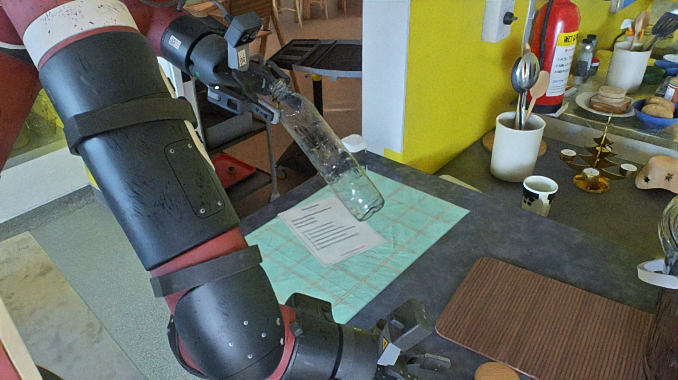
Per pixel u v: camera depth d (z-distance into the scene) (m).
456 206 1.163
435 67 1.297
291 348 0.551
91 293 2.390
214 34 0.789
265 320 0.431
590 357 0.805
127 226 0.408
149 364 2.045
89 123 0.390
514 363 0.799
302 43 3.115
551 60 1.593
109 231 2.788
